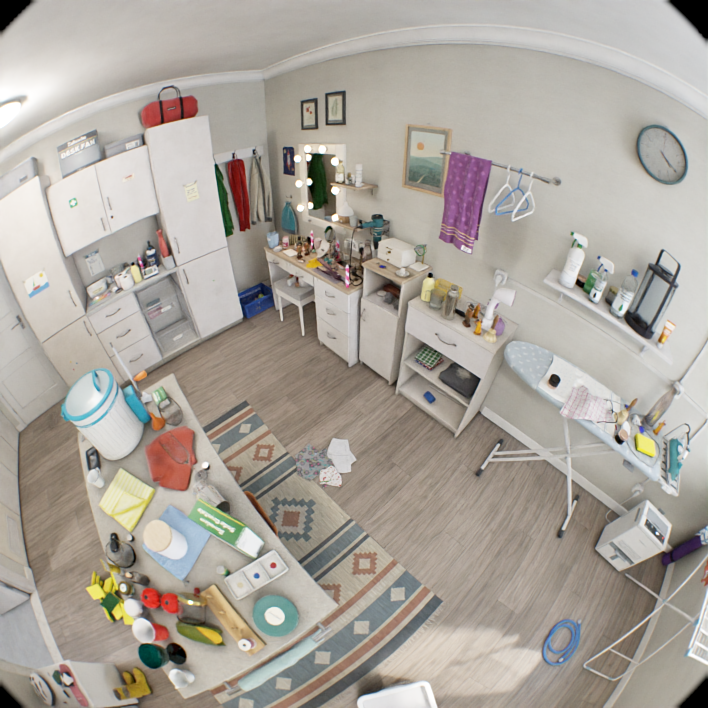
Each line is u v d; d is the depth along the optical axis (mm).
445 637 1092
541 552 1388
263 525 816
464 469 1895
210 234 2282
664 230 727
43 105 570
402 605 1260
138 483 854
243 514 837
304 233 2897
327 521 1648
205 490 807
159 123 1505
